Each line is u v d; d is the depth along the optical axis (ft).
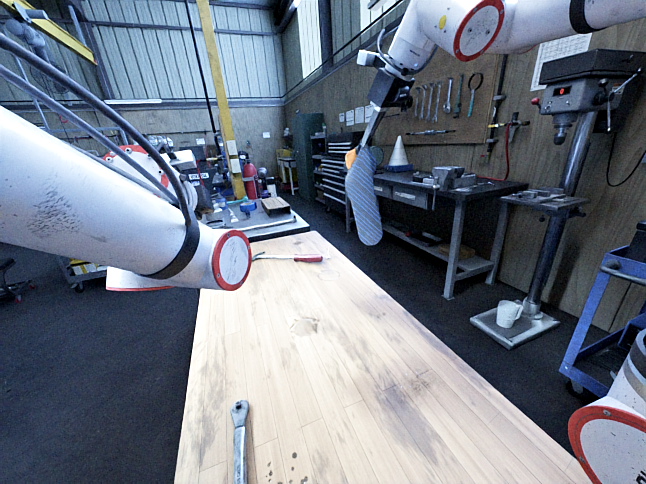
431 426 1.361
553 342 5.336
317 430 1.381
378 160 10.191
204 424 1.453
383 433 1.345
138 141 0.535
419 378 1.632
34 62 0.397
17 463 3.888
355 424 1.397
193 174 23.334
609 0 0.995
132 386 5.036
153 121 22.675
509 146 6.560
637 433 0.723
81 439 4.155
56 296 8.554
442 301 6.878
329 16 14.940
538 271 5.486
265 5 23.179
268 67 25.025
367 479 1.169
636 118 4.492
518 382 4.558
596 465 0.837
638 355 0.743
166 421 4.336
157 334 6.422
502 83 6.277
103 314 7.395
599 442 0.818
